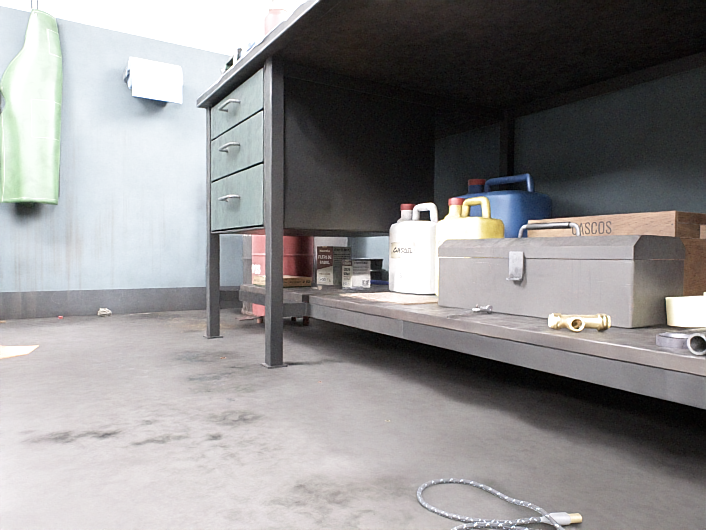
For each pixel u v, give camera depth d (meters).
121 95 2.646
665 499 0.682
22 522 0.611
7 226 2.406
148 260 2.742
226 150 1.715
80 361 1.510
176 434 0.910
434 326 1.033
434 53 1.399
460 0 1.106
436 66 1.496
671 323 0.883
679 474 0.760
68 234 2.540
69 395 1.152
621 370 0.706
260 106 1.472
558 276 0.962
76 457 0.805
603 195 1.662
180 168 2.814
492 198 1.598
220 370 1.409
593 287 0.907
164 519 0.620
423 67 1.505
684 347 0.679
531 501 0.673
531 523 0.618
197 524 0.610
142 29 2.688
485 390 1.223
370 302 1.294
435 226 1.542
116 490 0.695
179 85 2.633
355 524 0.612
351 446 0.860
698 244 1.155
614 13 1.160
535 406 1.096
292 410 1.055
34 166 2.358
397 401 1.125
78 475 0.740
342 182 1.595
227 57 2.932
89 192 2.583
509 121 1.922
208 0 2.864
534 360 0.828
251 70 1.529
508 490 0.704
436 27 1.239
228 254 2.973
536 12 1.158
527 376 1.367
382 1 1.114
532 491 0.702
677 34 1.267
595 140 1.684
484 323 0.917
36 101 2.373
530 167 1.904
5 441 0.870
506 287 1.057
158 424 0.963
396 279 1.621
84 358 1.553
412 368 1.452
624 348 0.700
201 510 0.643
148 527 0.602
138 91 2.530
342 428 0.949
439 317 1.016
